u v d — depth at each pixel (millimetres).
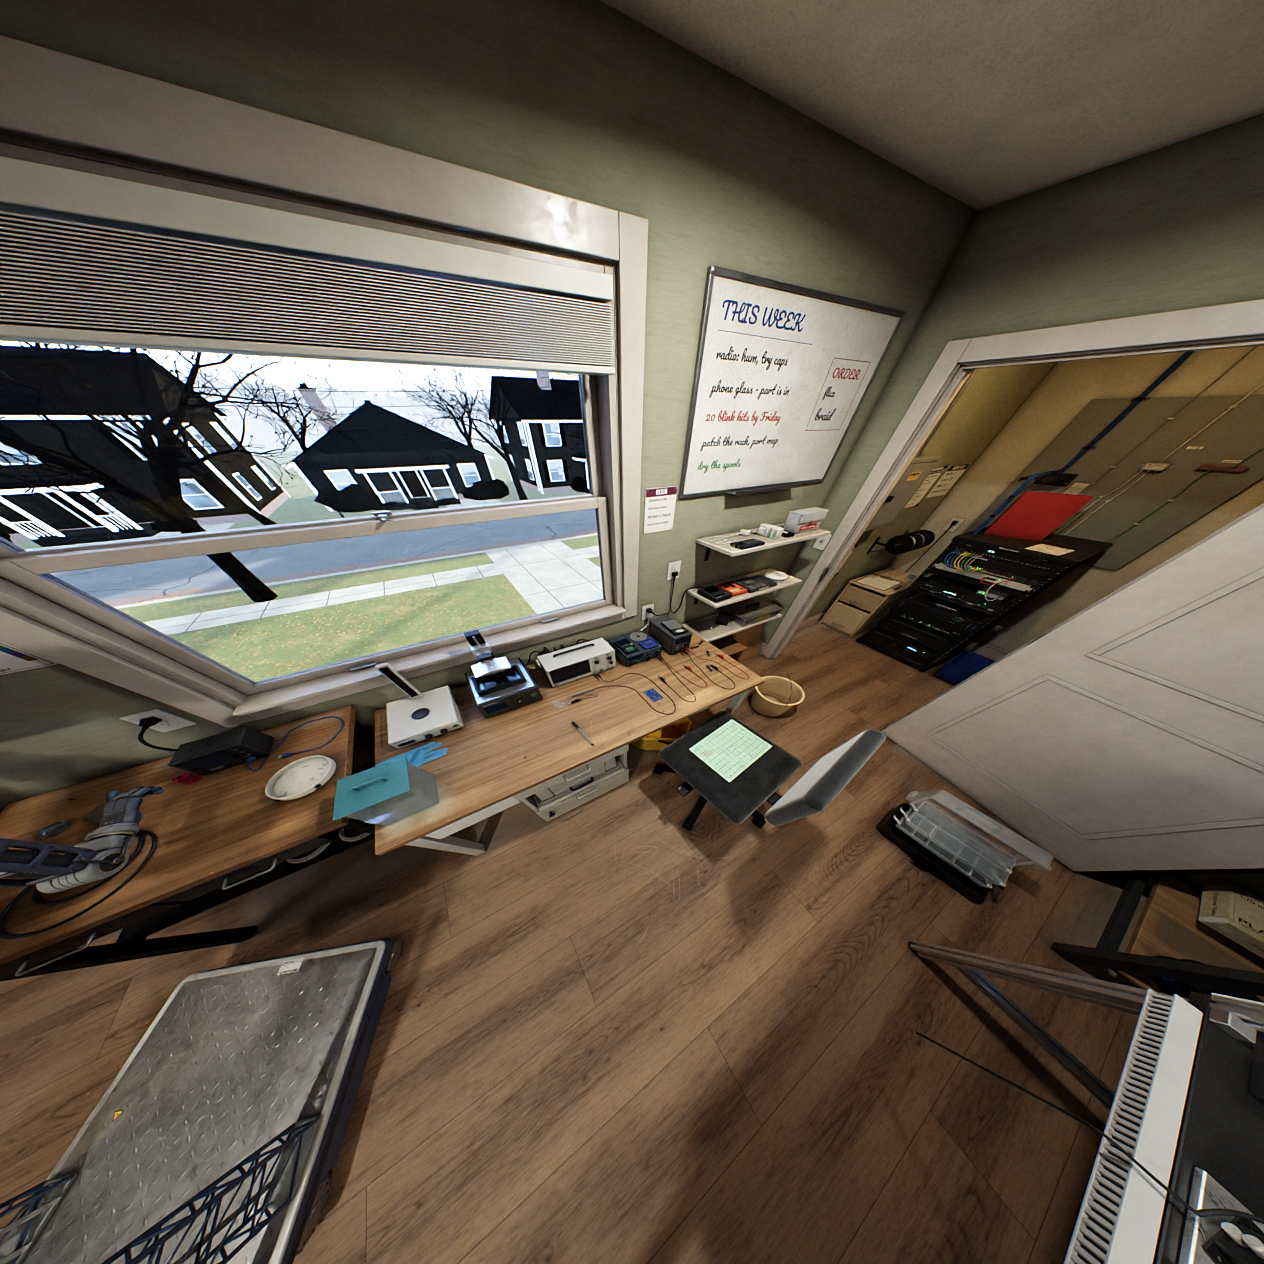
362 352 561
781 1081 903
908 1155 812
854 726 1945
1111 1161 448
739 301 797
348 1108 831
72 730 809
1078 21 477
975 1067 923
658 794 1593
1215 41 503
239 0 361
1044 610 2121
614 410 853
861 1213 753
